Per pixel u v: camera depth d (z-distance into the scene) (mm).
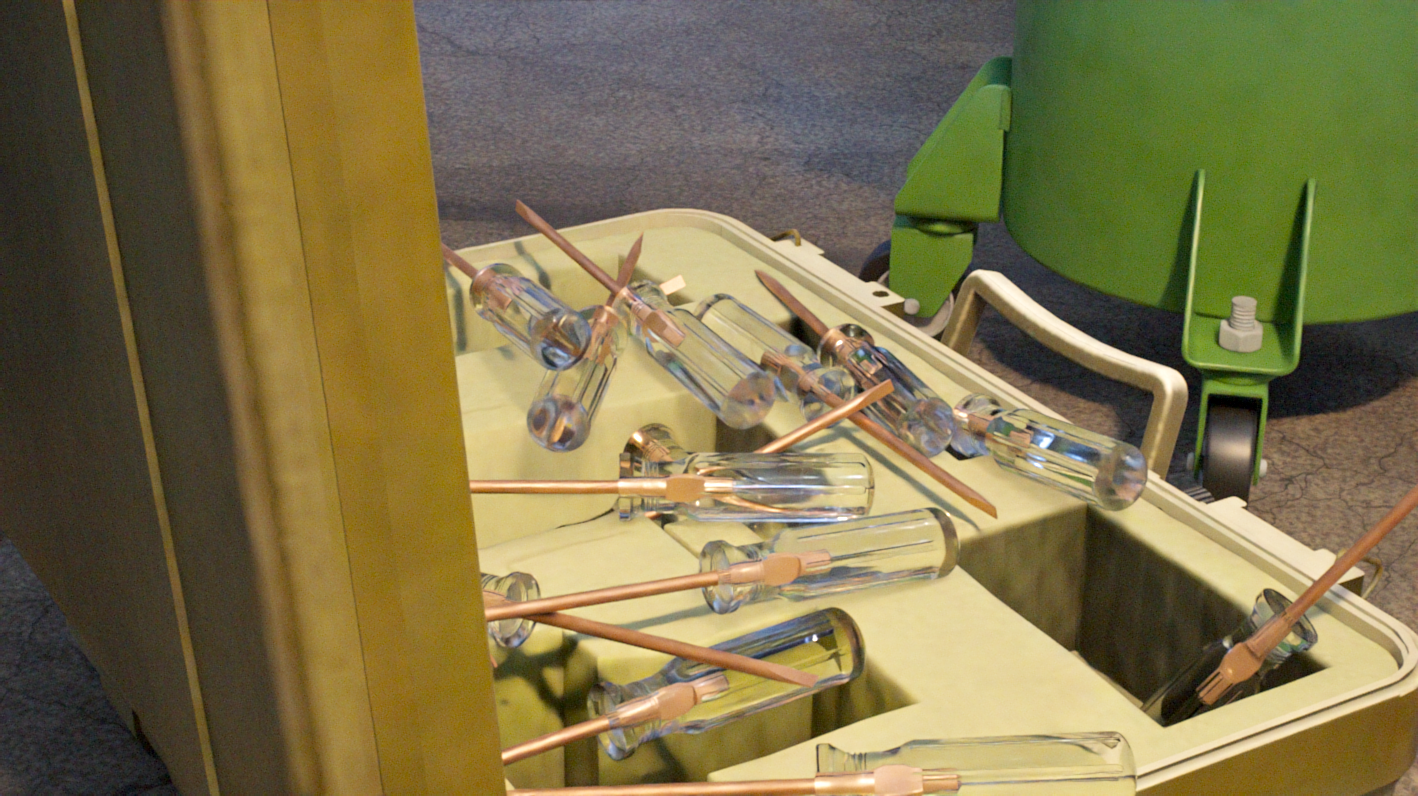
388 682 567
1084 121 1157
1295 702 769
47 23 565
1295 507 1167
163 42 501
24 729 983
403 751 576
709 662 746
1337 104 1104
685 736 810
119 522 647
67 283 631
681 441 972
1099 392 1277
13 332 704
